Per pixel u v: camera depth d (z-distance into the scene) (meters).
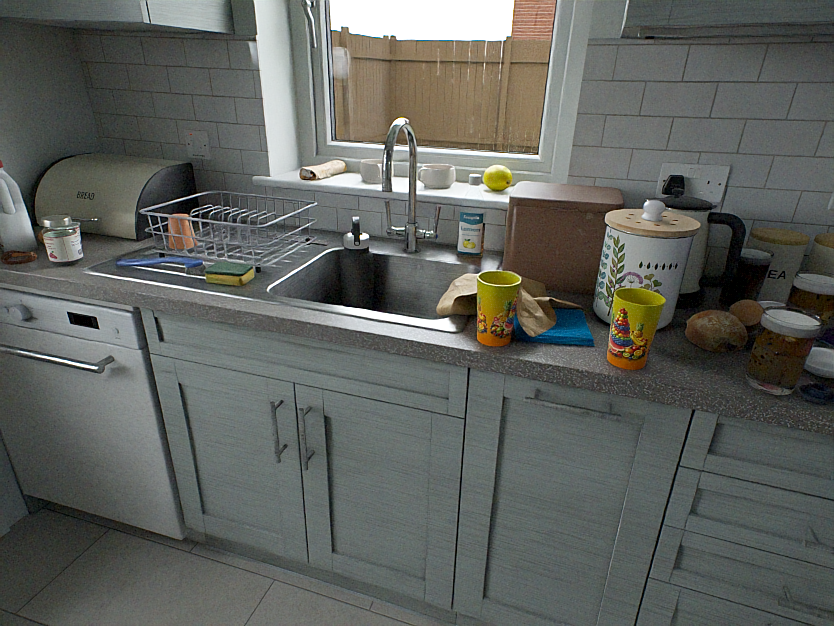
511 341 1.010
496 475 1.129
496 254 1.492
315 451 1.261
